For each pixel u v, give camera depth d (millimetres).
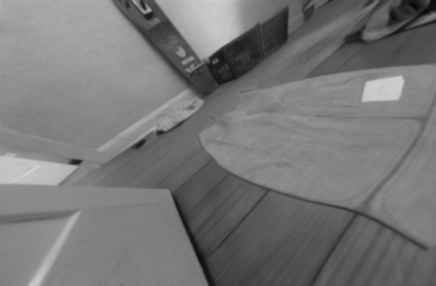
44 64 462
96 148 718
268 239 118
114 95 639
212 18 727
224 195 179
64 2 421
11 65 423
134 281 82
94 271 77
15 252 71
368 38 307
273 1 918
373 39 299
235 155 228
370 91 187
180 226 156
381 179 108
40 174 1031
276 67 540
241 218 144
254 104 319
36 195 100
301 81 323
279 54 707
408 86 162
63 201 107
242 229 135
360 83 202
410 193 94
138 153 581
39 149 565
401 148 117
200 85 760
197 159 288
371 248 87
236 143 252
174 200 222
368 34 312
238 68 734
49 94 507
